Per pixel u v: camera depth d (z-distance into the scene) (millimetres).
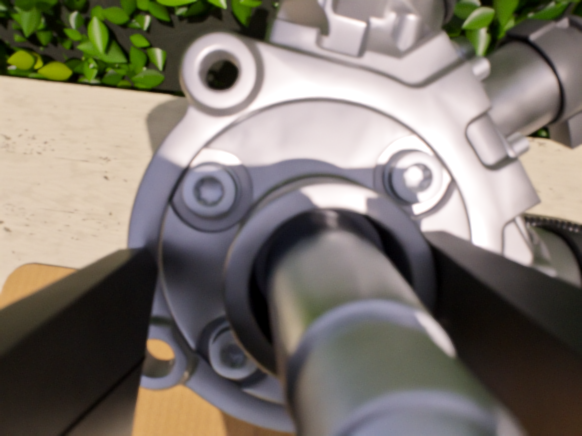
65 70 521
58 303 66
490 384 63
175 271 109
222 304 110
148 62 519
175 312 110
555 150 407
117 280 83
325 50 109
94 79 559
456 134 108
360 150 106
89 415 69
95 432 71
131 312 89
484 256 76
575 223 375
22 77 547
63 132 416
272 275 78
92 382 71
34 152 410
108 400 76
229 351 115
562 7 353
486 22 348
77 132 415
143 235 109
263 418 116
